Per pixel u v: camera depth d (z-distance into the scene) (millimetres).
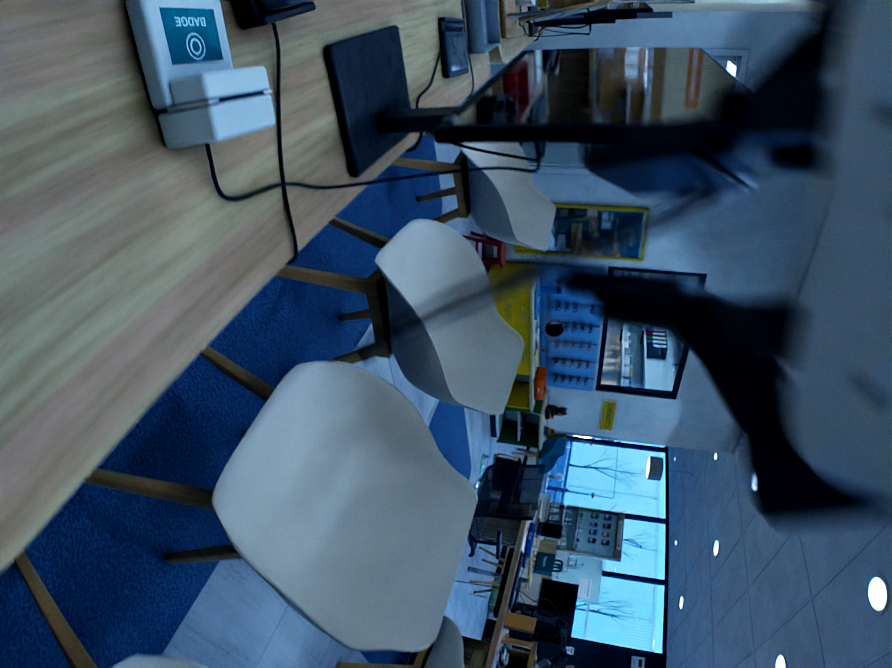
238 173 451
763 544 3880
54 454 297
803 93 88
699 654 5006
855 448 67
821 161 102
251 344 1595
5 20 234
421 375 1489
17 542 272
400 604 1128
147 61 320
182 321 406
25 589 880
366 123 655
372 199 2326
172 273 390
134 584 1163
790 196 3362
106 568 1080
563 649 3014
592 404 5408
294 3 407
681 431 5244
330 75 572
